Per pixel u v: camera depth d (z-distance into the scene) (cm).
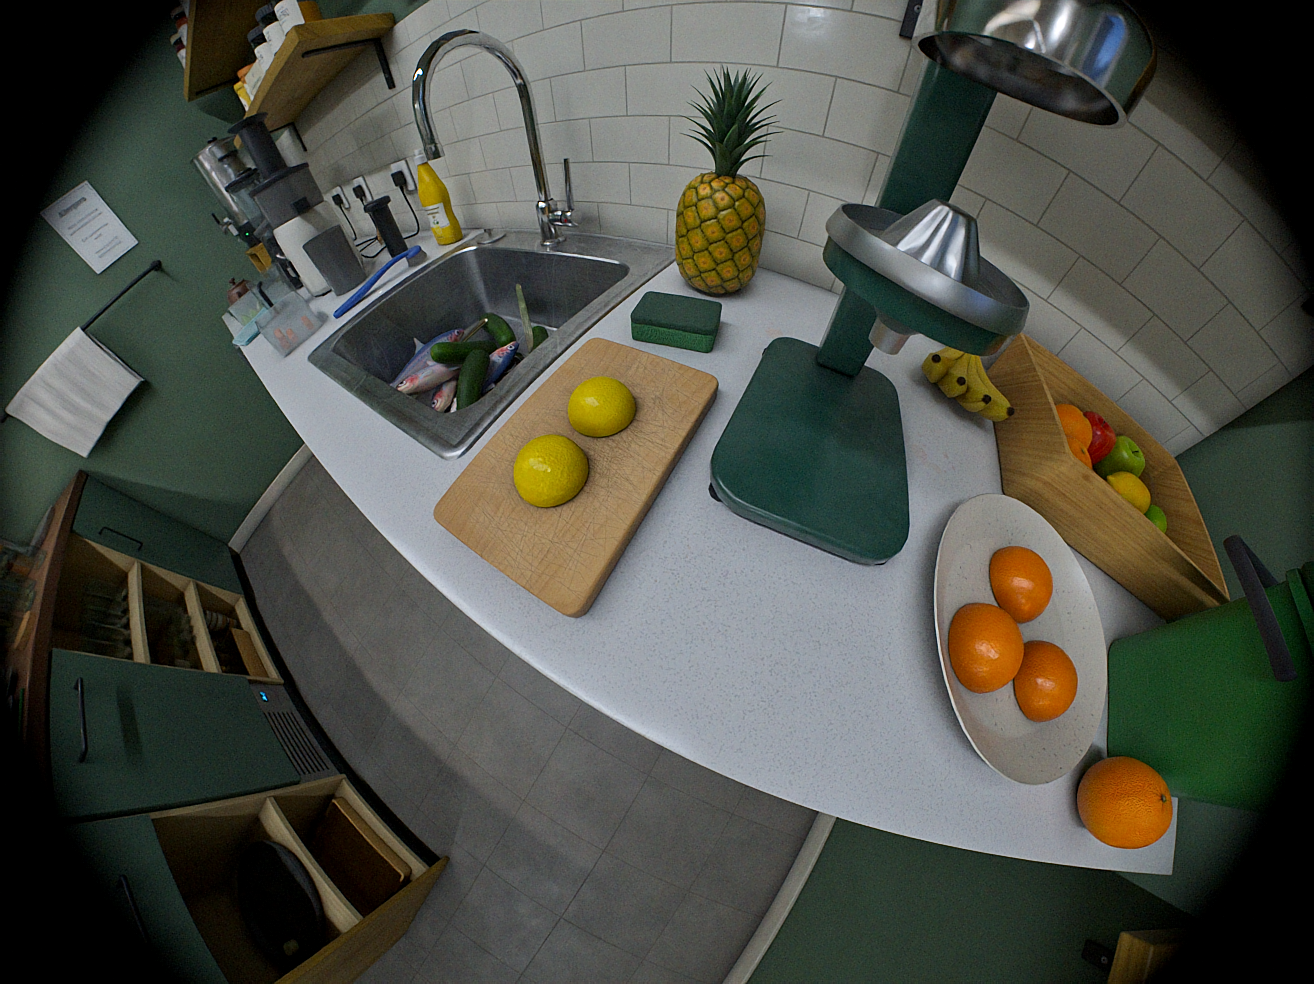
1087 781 10.3
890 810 14.0
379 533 118.1
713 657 19.8
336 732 76.7
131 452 47.9
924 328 10.9
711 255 34.0
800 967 34.8
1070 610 18.1
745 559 23.1
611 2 18.9
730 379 32.1
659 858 67.9
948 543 21.2
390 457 27.4
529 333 47.0
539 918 55.0
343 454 27.7
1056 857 8.9
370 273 55.3
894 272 10.1
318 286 50.4
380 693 86.9
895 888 35.1
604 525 21.9
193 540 76.3
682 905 59.6
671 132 33.4
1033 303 26.2
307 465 136.6
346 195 64.5
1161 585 15.2
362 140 45.3
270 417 109.7
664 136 34.2
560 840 69.6
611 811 75.4
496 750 82.6
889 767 15.5
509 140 41.0
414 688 89.6
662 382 28.6
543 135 38.9
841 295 24.5
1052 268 21.7
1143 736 9.3
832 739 16.8
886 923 30.2
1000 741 14.4
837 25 15.1
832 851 57.7
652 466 24.2
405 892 41.6
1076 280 20.3
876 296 11.6
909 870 35.8
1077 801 10.3
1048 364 27.9
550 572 20.3
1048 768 11.5
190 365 64.1
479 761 80.2
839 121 24.0
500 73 29.8
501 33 23.8
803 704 18.1
